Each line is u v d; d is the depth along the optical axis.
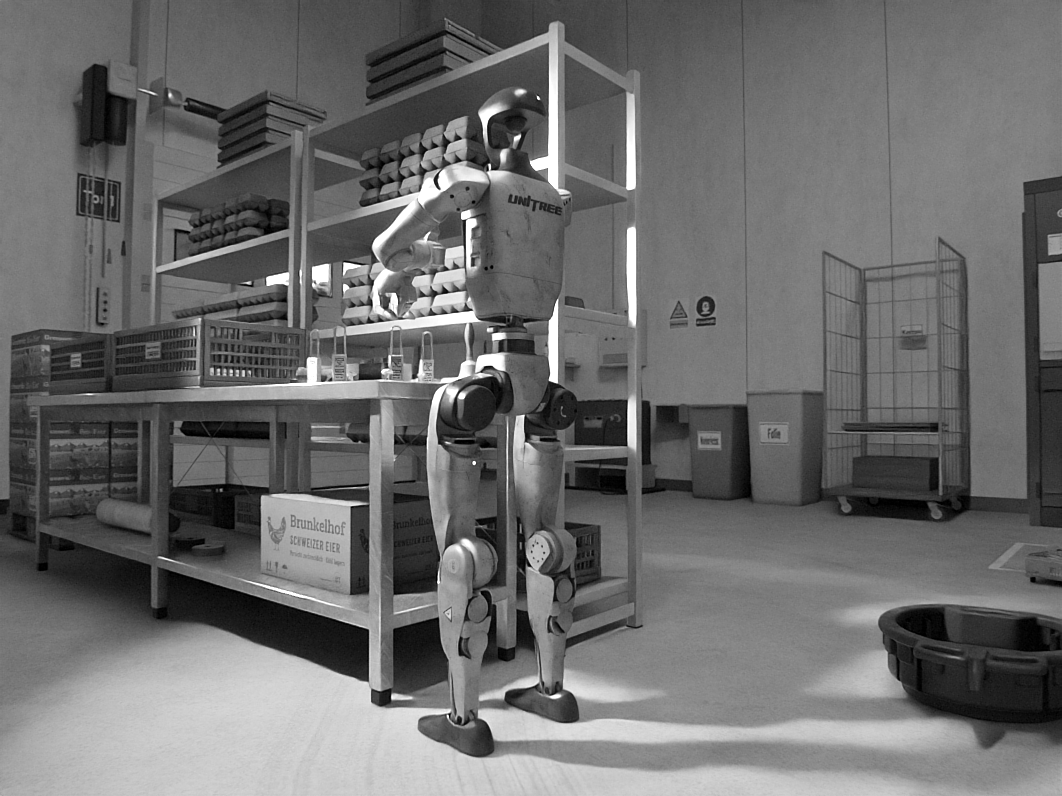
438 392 1.523
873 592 2.798
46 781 1.306
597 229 7.364
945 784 1.310
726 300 6.494
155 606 2.399
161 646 2.114
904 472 4.923
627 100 2.395
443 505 1.507
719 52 6.572
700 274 6.655
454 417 1.480
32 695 1.716
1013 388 5.119
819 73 6.011
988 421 5.213
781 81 6.212
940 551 3.647
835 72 5.929
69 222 5.224
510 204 1.507
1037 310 4.484
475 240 1.545
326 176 3.292
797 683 1.839
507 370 1.518
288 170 3.207
